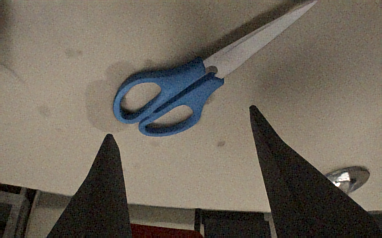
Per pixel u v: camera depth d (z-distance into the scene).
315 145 0.228
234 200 0.310
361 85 0.173
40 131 0.198
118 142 0.213
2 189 1.981
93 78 0.160
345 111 0.194
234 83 0.169
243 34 0.142
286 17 0.128
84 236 0.088
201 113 0.190
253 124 0.128
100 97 0.173
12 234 1.527
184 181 0.267
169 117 0.191
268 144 0.108
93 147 0.217
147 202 0.306
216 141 0.216
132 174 0.253
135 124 0.196
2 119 0.185
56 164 0.237
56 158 0.229
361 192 0.324
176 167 0.245
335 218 0.077
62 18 0.128
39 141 0.209
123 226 0.123
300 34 0.142
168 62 0.154
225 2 0.127
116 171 0.128
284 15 0.128
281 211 0.107
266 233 2.221
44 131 0.199
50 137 0.205
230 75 0.164
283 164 0.098
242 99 0.180
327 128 0.210
